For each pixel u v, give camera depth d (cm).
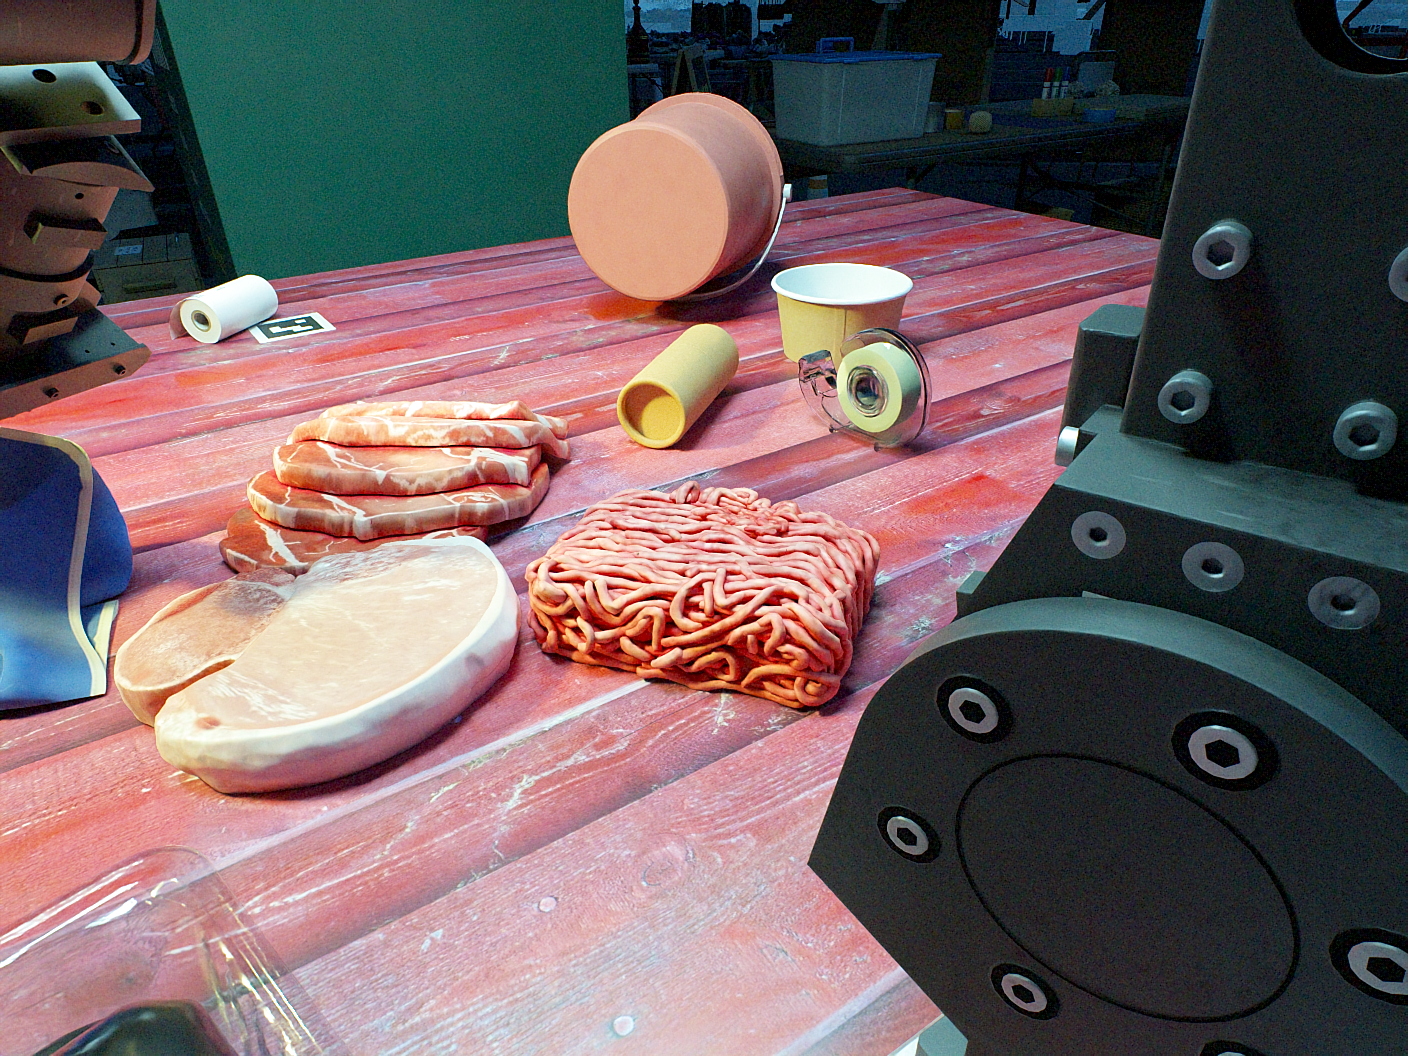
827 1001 26.6
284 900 29.8
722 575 37.7
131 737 36.6
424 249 181.4
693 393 58.9
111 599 45.2
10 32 27.0
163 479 56.8
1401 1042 9.6
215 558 48.5
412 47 164.7
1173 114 308.2
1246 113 9.2
